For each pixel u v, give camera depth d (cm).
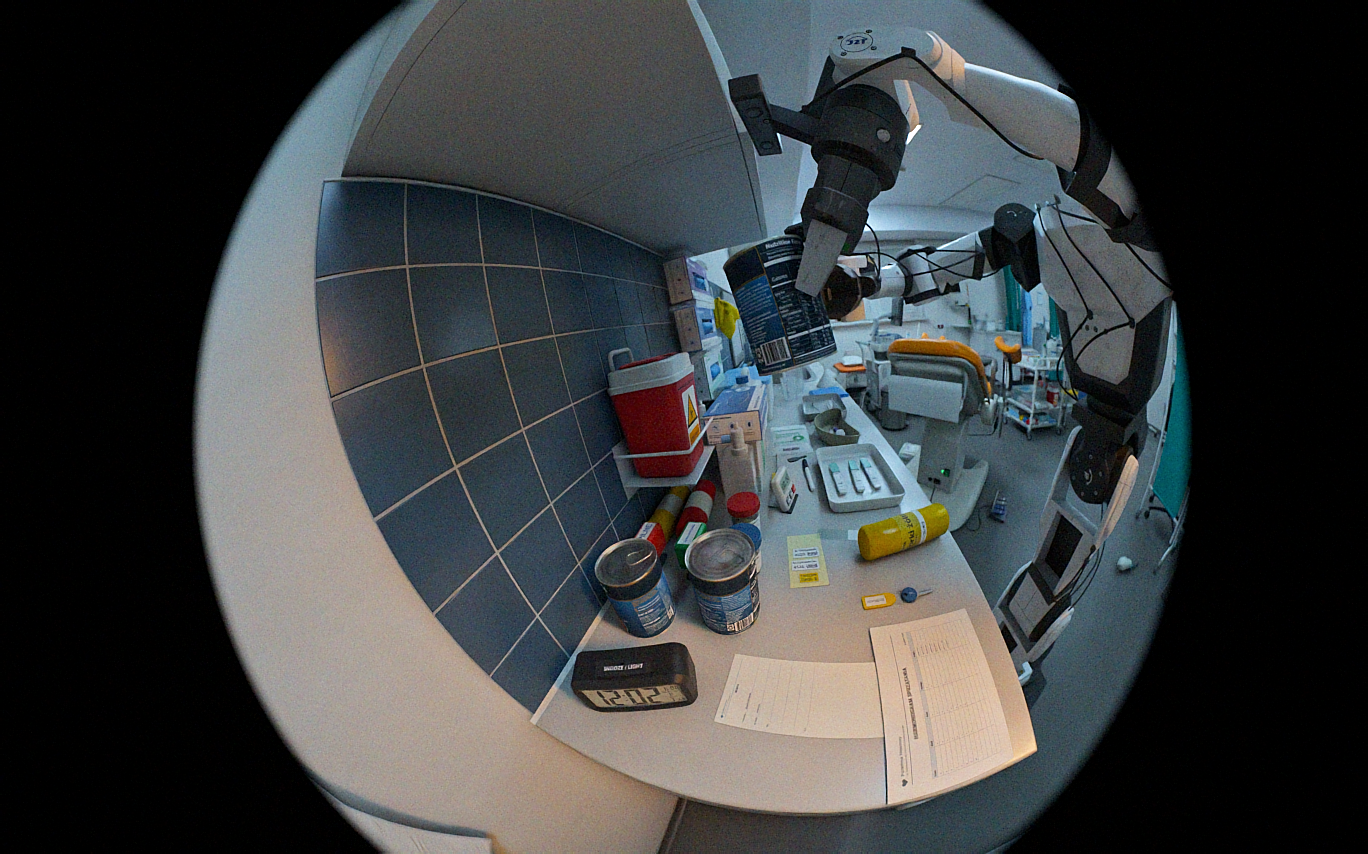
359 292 11.2
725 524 55.4
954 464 127.6
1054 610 19.1
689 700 23.6
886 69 7.9
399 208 12.6
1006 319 255.4
